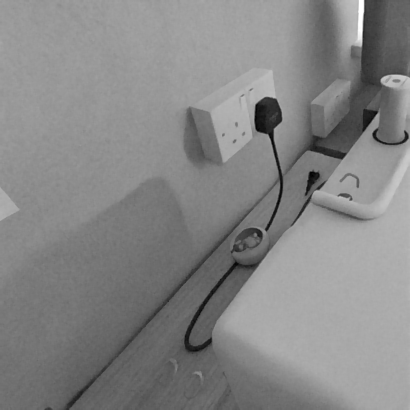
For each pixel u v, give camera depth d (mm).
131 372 442
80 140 349
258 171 657
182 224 509
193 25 434
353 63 948
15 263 329
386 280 204
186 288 530
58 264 363
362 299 195
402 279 205
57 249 358
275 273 211
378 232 234
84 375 431
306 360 171
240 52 525
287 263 216
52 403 406
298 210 653
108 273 419
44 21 300
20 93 298
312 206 258
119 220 412
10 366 354
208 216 558
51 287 364
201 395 418
